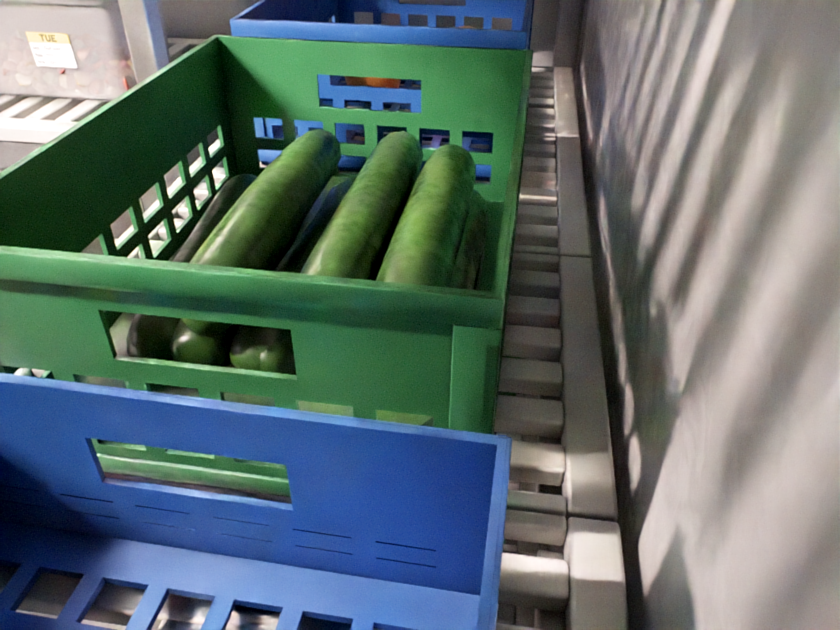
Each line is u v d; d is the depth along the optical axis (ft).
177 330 1.481
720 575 0.860
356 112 2.228
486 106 2.148
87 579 1.175
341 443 1.003
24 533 1.250
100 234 1.662
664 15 1.525
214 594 1.153
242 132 2.334
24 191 1.395
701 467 0.975
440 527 1.073
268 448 1.037
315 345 1.117
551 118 3.127
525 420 1.556
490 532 0.835
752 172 0.873
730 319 0.907
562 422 1.548
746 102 0.921
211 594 1.153
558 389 1.667
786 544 0.682
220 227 1.526
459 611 1.129
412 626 1.108
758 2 0.908
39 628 1.105
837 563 0.581
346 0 3.483
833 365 0.619
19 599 1.153
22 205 1.393
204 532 1.190
